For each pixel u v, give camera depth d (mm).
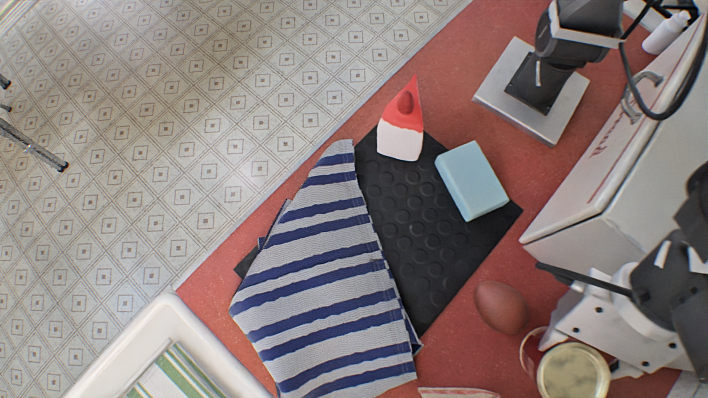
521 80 551
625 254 349
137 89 1622
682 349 275
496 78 577
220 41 1689
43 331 1332
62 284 1384
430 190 541
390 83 591
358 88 1622
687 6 618
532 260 517
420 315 495
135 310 1363
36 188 1493
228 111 1590
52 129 1570
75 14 1754
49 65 1668
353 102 1604
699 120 357
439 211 533
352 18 1725
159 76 1639
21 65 1674
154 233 1444
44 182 1500
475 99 574
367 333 471
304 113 1588
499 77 577
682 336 222
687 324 217
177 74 1641
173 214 1466
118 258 1416
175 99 1606
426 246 519
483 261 516
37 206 1471
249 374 474
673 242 245
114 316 1355
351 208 527
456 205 536
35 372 1286
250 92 1615
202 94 1612
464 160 522
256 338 454
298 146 1547
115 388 471
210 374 480
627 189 335
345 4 1748
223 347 483
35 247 1422
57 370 1293
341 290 482
